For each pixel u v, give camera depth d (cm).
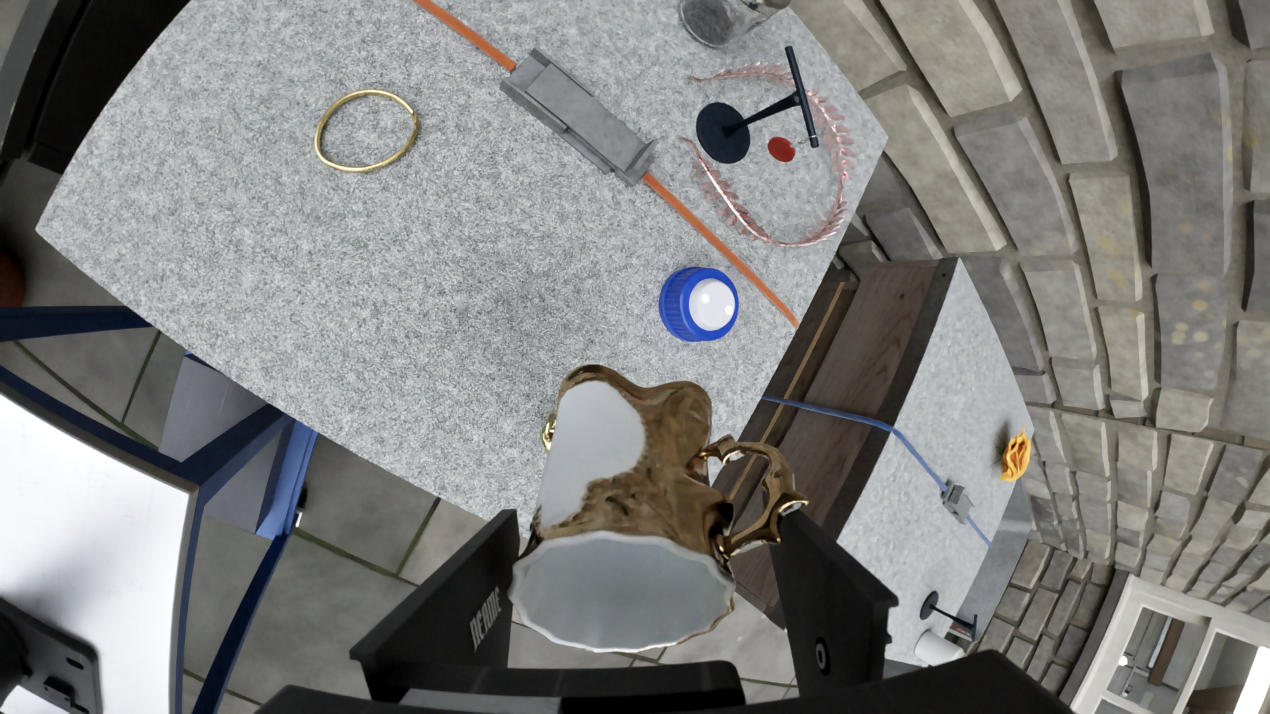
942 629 66.8
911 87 56.3
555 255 28.8
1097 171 45.9
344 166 21.8
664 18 29.6
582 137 27.1
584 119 26.8
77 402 63.5
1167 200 38.4
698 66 31.4
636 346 32.3
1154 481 88.4
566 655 131.7
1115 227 49.3
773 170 35.8
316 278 22.5
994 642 190.5
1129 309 59.8
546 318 29.2
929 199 72.2
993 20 39.2
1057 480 127.0
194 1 15.4
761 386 37.9
